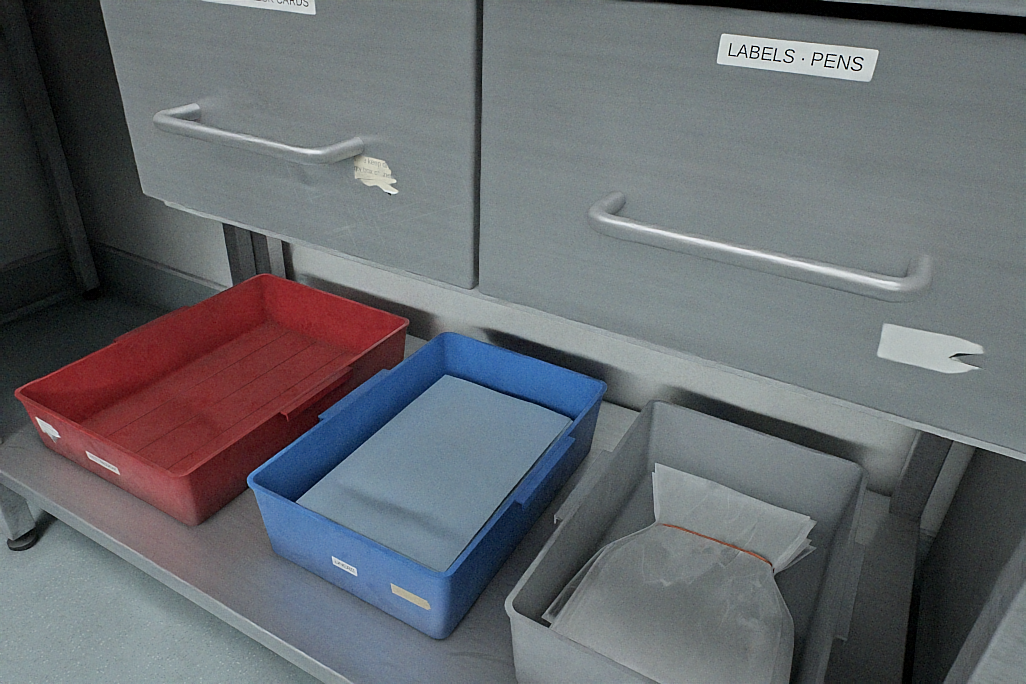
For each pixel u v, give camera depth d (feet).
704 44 1.042
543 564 2.543
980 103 0.910
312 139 1.494
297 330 4.551
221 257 5.424
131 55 1.661
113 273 6.258
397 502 2.981
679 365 3.853
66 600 3.573
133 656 3.321
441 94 1.295
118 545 3.048
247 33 1.460
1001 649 1.250
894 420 1.204
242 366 4.196
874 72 0.953
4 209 5.635
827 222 1.061
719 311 1.206
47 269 6.047
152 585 3.667
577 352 4.152
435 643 2.674
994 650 1.258
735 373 1.313
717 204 1.131
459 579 2.569
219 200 1.723
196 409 3.828
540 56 1.173
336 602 2.816
